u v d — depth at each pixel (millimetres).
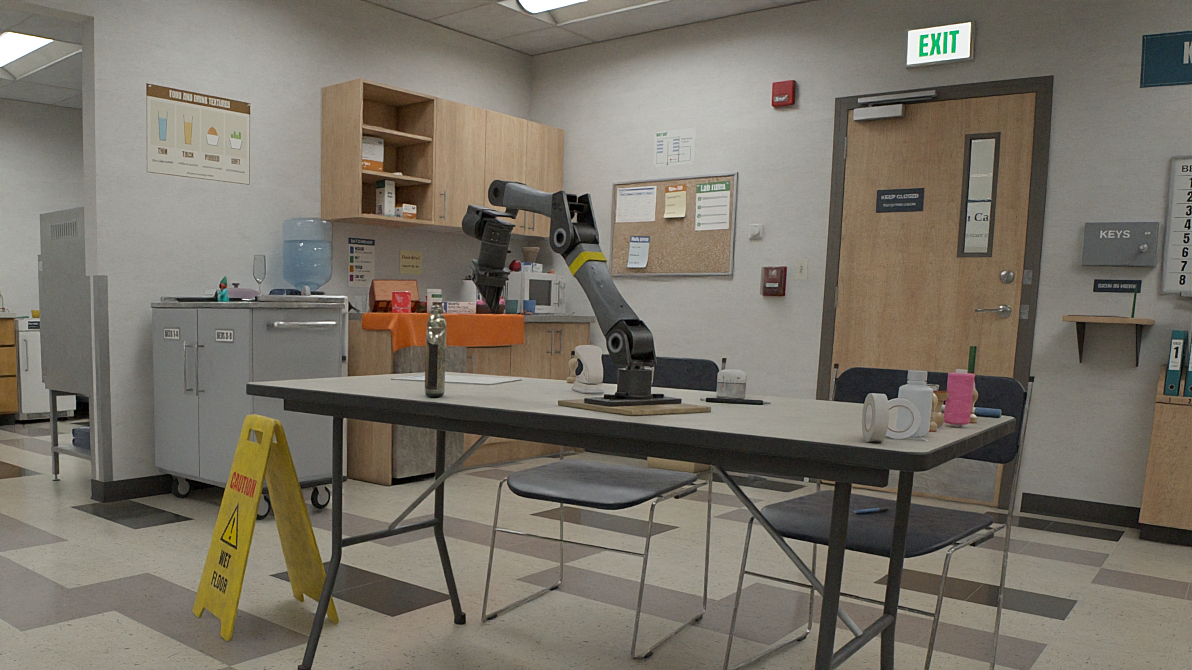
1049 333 4266
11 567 3335
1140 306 3972
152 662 2454
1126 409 4060
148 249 4471
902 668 2416
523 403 1854
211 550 2823
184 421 4333
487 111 5539
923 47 4475
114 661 2456
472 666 2453
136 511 4297
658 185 5691
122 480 4538
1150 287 3933
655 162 5696
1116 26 3885
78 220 4505
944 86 4458
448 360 5137
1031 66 4169
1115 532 3992
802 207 5079
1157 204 3871
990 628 2724
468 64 5840
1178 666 2373
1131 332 4011
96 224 4270
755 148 5231
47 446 6304
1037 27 4124
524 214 5849
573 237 1838
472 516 4266
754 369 5395
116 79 4230
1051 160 4165
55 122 7902
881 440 1326
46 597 2993
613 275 5990
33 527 3955
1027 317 4320
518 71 6186
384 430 4978
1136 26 3827
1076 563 3464
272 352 4000
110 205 4301
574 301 6249
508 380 2422
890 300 4789
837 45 4823
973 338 4513
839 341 5010
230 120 4686
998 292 4404
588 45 5935
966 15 4344
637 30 5596
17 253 7839
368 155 5064
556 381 2470
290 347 4064
